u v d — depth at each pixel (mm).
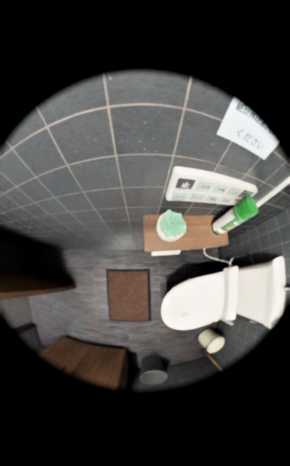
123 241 795
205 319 538
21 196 220
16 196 211
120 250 1130
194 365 578
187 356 716
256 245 568
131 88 62
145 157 189
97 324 881
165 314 570
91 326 867
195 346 766
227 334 605
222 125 95
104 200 324
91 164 192
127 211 396
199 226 416
